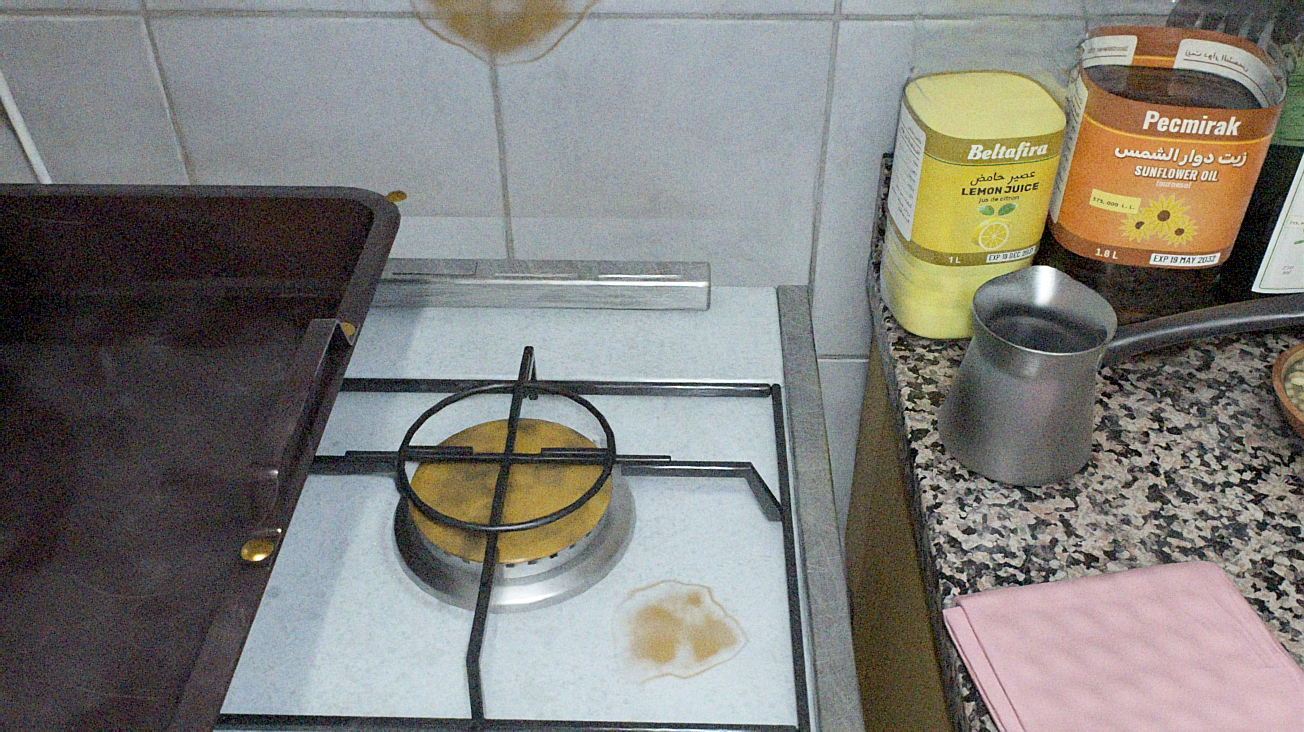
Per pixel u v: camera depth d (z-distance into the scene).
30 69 0.710
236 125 0.729
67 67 0.708
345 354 0.536
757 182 0.744
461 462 0.577
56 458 0.560
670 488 0.599
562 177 0.746
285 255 0.660
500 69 0.701
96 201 0.649
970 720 0.490
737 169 0.739
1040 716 0.474
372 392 0.660
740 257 0.780
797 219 0.760
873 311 0.749
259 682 0.508
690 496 0.595
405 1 0.676
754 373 0.663
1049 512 0.581
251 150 0.740
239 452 0.563
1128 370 0.667
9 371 0.612
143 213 0.652
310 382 0.481
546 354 0.678
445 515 0.521
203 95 0.717
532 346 0.630
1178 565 0.536
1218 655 0.497
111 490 0.543
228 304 0.658
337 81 0.709
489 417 0.643
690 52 0.691
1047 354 0.548
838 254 0.776
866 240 0.769
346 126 0.728
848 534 0.920
